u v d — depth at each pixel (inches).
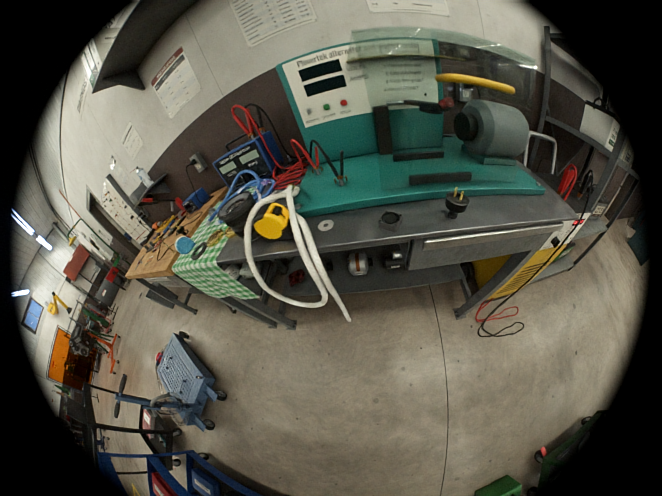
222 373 37.79
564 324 14.17
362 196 12.09
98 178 21.10
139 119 14.71
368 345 35.50
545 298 22.06
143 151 21.63
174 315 60.02
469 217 8.95
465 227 8.60
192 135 22.51
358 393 28.75
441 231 9.03
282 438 23.64
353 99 12.57
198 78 13.42
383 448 18.53
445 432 16.58
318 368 34.77
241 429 25.46
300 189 15.86
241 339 44.63
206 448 19.54
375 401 26.59
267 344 41.88
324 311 44.44
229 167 22.21
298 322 44.25
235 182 23.88
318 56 8.91
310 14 7.66
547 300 21.36
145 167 25.45
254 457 19.49
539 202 7.21
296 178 20.34
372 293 43.90
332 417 26.13
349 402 27.81
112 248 67.53
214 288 19.49
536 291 24.84
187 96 15.52
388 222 10.04
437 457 12.93
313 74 10.51
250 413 28.81
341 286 38.87
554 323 16.74
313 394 30.68
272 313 35.03
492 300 29.92
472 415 16.51
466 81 3.55
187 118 19.23
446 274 32.51
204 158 27.37
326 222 12.38
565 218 5.15
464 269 35.25
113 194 27.21
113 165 20.56
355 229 11.16
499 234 8.20
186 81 12.98
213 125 21.85
